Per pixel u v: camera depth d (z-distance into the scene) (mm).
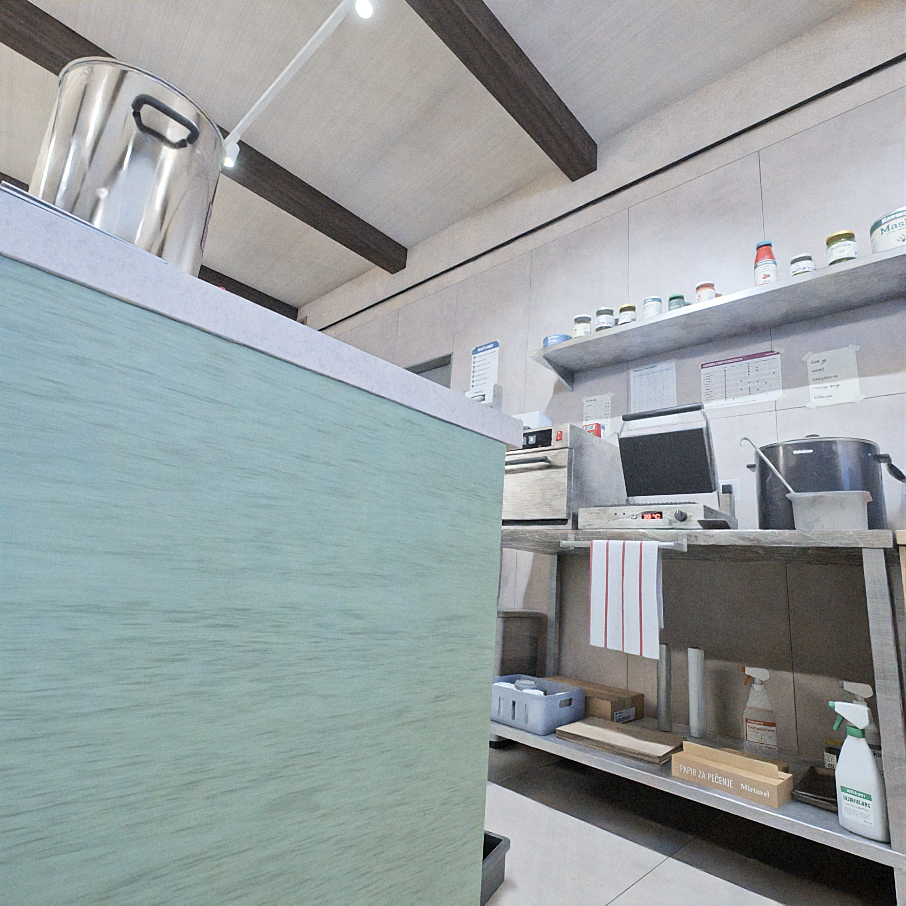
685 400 2300
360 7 2010
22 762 330
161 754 386
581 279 2841
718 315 2058
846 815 1175
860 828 1152
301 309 5111
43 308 362
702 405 1889
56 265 366
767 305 1961
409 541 579
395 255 3957
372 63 2603
